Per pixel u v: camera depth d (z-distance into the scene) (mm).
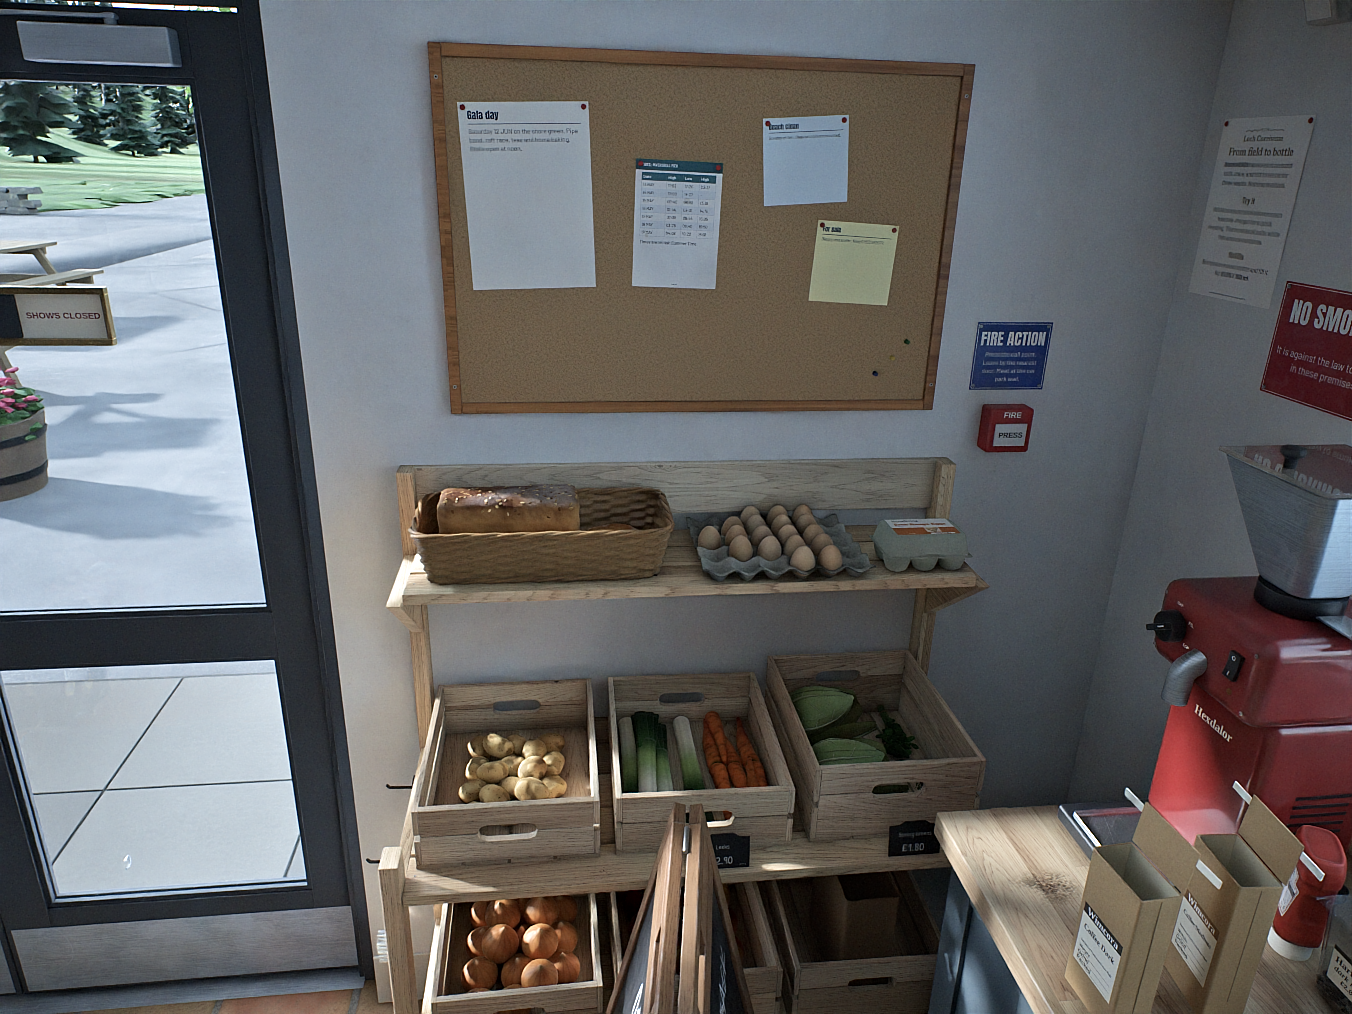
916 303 1701
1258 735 1171
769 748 1712
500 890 1479
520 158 1529
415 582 1560
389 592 1787
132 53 1460
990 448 1787
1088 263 1729
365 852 1991
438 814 1484
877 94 1565
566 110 1512
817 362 1717
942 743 1758
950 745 1708
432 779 1651
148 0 1457
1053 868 1330
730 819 1572
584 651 1885
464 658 1857
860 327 1704
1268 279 1530
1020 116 1620
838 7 1522
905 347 1728
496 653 1862
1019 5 1556
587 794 1692
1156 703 1847
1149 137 1661
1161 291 1767
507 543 1518
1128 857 1098
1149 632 1864
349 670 1835
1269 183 1523
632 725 1845
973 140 1624
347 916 2154
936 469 1810
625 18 1489
